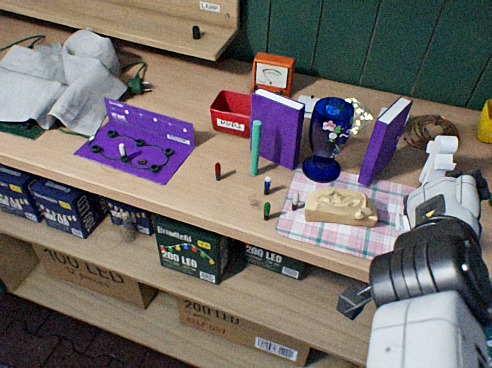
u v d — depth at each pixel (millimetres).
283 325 1081
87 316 1486
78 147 903
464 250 346
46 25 1256
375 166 806
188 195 817
